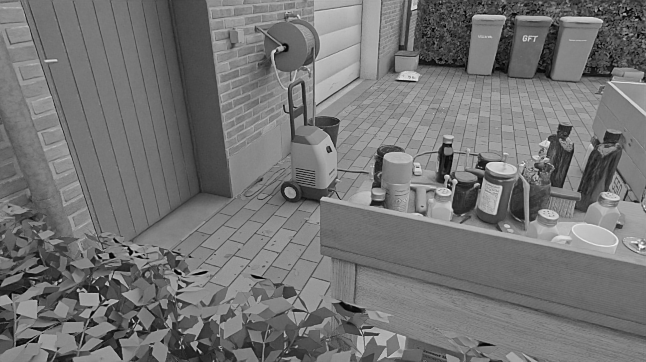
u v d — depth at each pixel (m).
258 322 0.540
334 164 2.627
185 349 0.632
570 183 2.868
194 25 2.202
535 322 0.786
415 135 3.787
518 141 3.636
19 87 1.230
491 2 6.293
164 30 2.197
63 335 0.474
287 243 2.213
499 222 0.938
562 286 0.699
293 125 2.430
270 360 0.510
